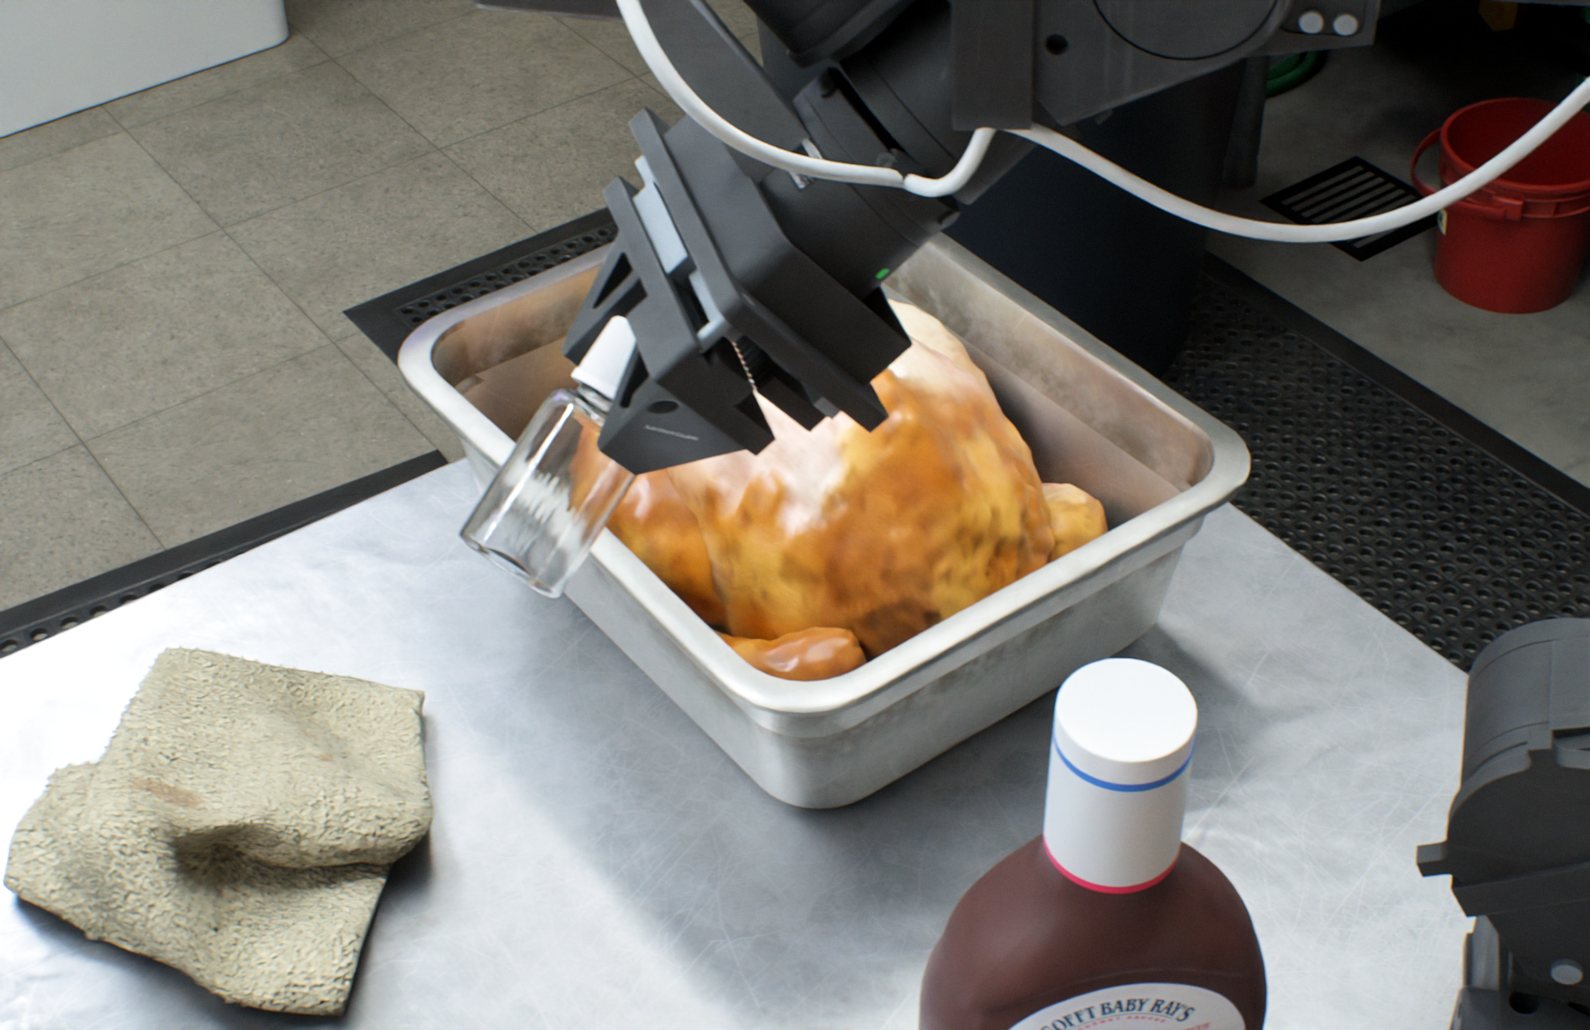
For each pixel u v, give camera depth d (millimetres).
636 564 911
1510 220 2488
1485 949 823
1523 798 706
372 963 885
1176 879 687
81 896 892
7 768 973
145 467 2438
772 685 855
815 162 595
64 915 893
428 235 2773
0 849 938
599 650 1018
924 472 912
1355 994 859
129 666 1020
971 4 578
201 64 3100
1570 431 2408
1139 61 581
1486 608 2187
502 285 2676
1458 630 2166
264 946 870
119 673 1017
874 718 895
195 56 3088
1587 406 2440
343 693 979
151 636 1035
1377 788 939
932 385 947
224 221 2813
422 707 994
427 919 902
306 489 2401
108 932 887
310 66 3111
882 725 903
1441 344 2534
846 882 909
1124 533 916
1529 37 2576
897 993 866
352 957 862
